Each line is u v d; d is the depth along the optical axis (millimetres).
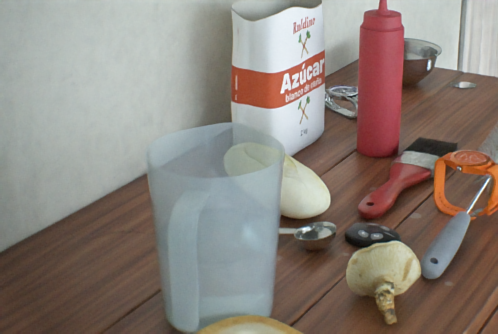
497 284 868
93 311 809
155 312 810
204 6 1139
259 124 1100
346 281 866
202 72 1159
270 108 1089
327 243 909
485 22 2109
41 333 776
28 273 867
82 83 970
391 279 812
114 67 1011
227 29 1192
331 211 1004
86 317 800
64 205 978
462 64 2007
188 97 1142
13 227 918
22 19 882
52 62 927
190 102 1147
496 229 973
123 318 801
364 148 1148
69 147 970
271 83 1079
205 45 1155
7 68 876
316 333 785
